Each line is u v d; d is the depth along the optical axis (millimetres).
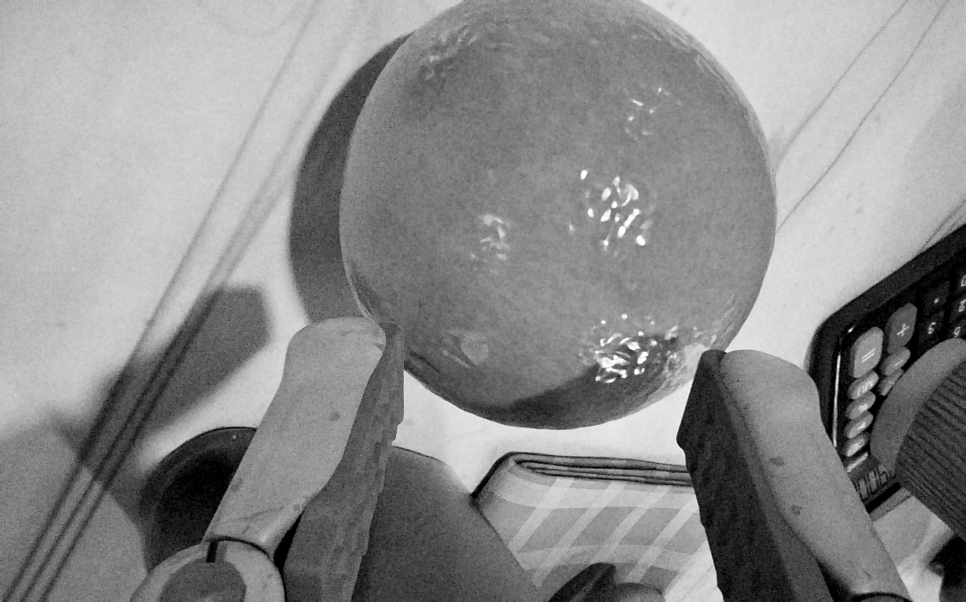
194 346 152
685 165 95
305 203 147
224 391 162
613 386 106
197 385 157
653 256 95
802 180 238
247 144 134
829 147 236
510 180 93
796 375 83
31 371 136
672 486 287
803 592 60
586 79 95
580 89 94
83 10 110
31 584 163
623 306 97
